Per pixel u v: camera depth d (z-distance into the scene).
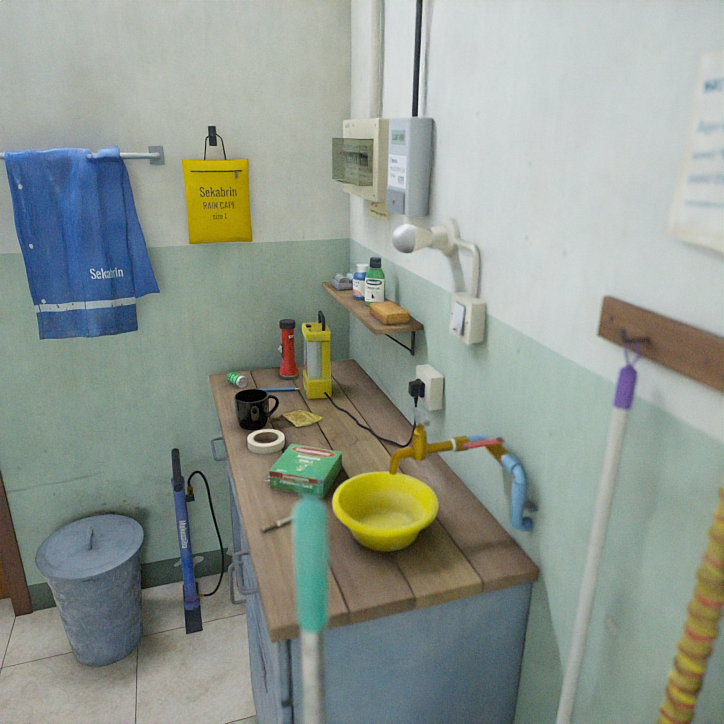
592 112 0.834
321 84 1.779
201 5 1.615
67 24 1.538
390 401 1.730
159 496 2.076
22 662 1.877
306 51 1.735
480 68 1.100
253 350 2.000
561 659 1.045
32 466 1.903
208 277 1.871
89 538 1.784
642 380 0.796
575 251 0.899
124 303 1.729
